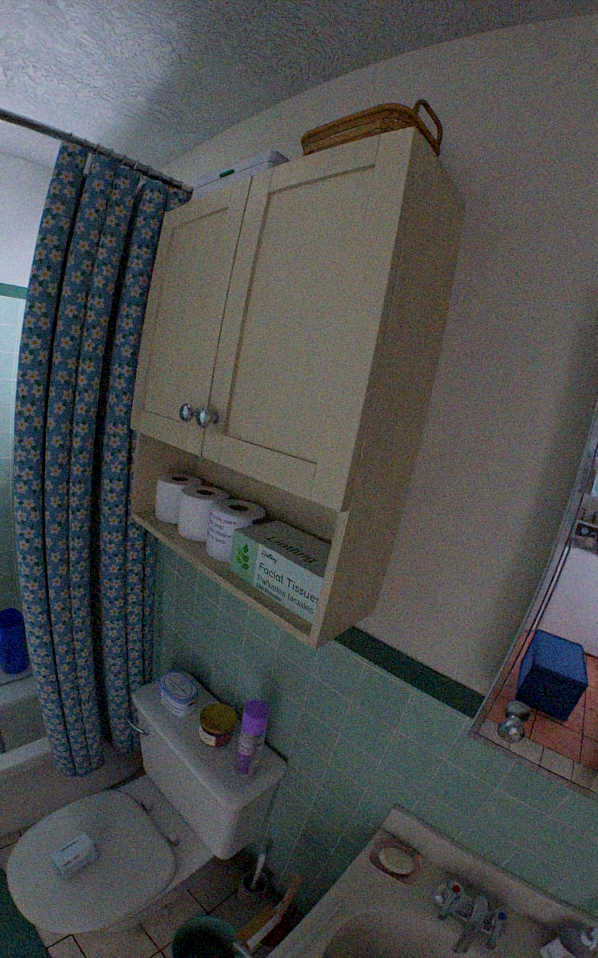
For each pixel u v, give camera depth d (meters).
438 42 0.450
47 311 0.626
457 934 0.419
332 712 0.742
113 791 0.887
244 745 0.728
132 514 0.884
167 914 0.802
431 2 0.362
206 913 0.838
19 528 0.725
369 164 0.390
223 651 0.975
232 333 0.572
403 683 0.630
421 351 0.506
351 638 0.694
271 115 0.739
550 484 0.470
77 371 0.727
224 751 0.823
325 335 0.468
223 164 0.865
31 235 1.104
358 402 0.436
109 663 0.996
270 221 0.515
